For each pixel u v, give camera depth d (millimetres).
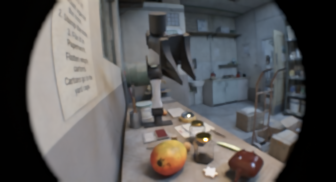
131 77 1252
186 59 336
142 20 2077
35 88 108
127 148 599
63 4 165
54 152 124
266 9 3074
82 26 264
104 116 403
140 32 2095
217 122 2757
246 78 4148
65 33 182
